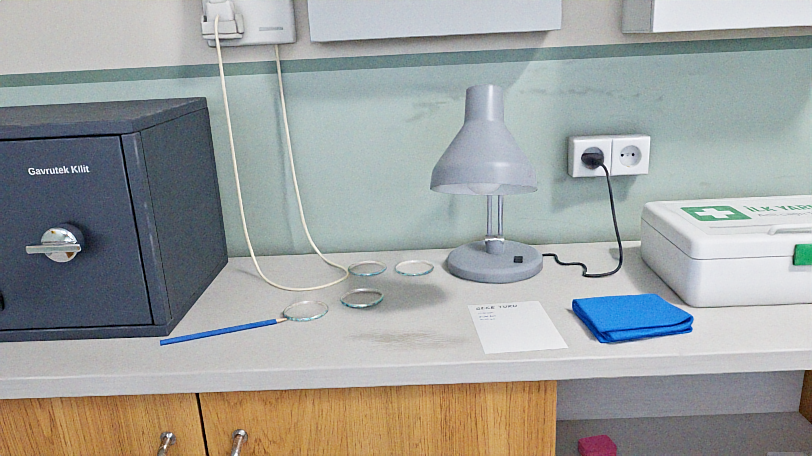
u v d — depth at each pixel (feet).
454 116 3.705
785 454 3.672
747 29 3.547
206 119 3.528
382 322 2.927
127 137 2.625
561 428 4.108
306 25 3.569
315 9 3.295
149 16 3.565
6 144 2.639
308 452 2.707
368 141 3.752
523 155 2.597
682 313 2.686
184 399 2.640
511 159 2.519
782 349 2.513
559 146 3.748
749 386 4.110
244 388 2.584
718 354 2.516
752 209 3.221
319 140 3.754
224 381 2.576
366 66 3.629
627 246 3.762
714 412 4.168
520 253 3.487
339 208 3.872
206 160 3.500
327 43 3.596
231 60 3.629
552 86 3.649
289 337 2.824
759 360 2.522
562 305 3.011
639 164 3.637
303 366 2.568
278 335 2.849
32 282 2.816
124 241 2.756
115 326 2.882
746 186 3.804
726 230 2.921
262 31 3.512
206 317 3.073
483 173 2.478
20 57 3.637
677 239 2.990
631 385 4.117
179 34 3.591
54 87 3.682
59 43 3.612
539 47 3.589
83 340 2.892
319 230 3.914
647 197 3.830
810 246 2.775
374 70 3.635
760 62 3.597
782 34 3.553
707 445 3.869
